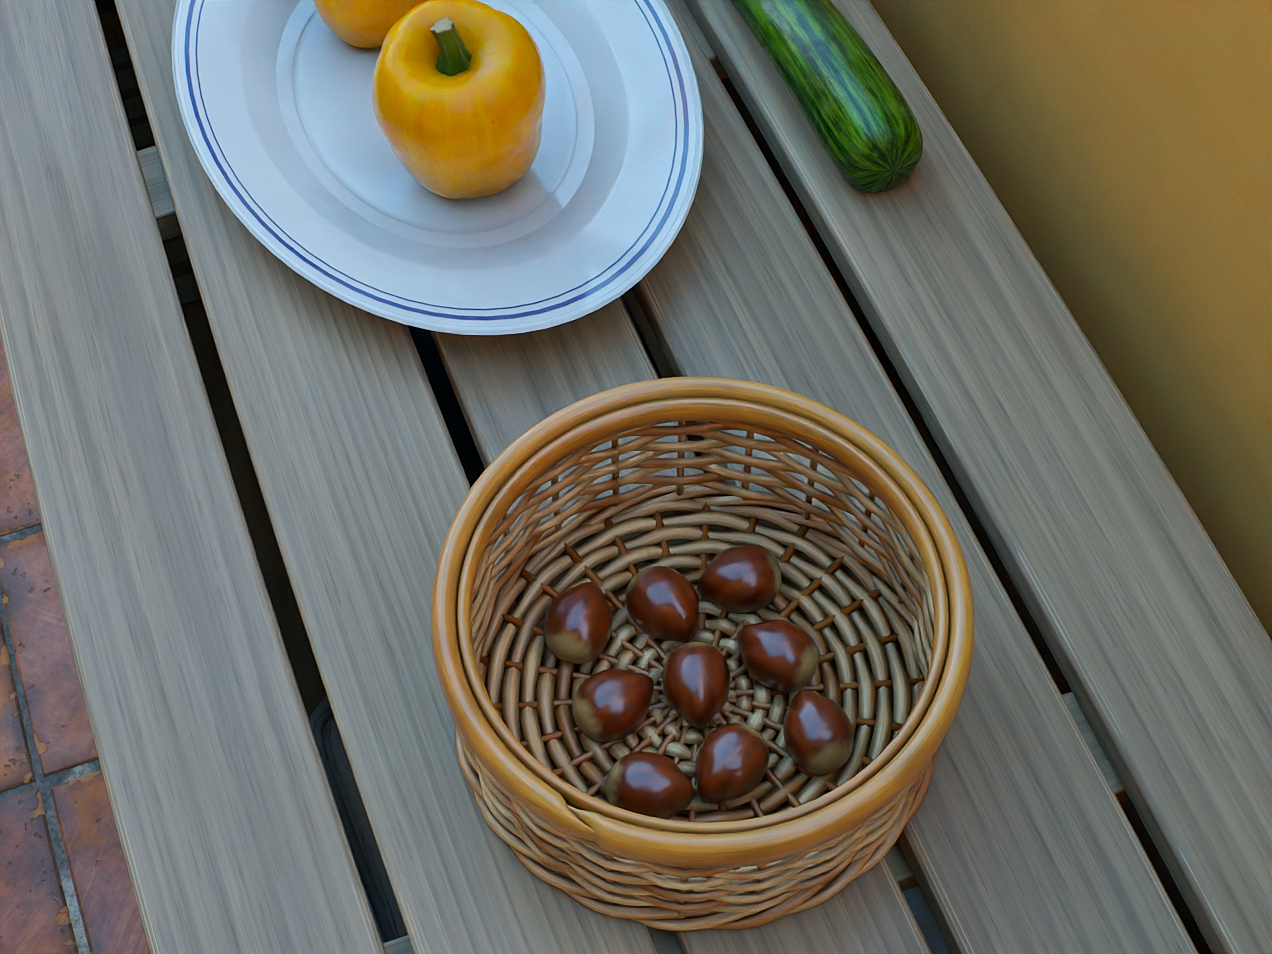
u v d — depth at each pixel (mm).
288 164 893
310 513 803
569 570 782
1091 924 707
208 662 764
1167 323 910
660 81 909
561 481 751
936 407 836
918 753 648
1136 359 955
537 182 898
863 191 894
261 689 757
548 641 749
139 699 754
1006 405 836
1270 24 741
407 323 822
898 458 714
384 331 855
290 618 1231
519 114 828
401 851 721
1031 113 980
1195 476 932
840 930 705
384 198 892
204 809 729
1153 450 825
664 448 762
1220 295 852
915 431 829
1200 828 728
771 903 693
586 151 906
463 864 718
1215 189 826
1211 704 757
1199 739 749
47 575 1336
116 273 873
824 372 845
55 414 829
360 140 913
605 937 703
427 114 814
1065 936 704
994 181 1053
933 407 837
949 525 700
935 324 860
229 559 790
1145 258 911
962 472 825
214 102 902
